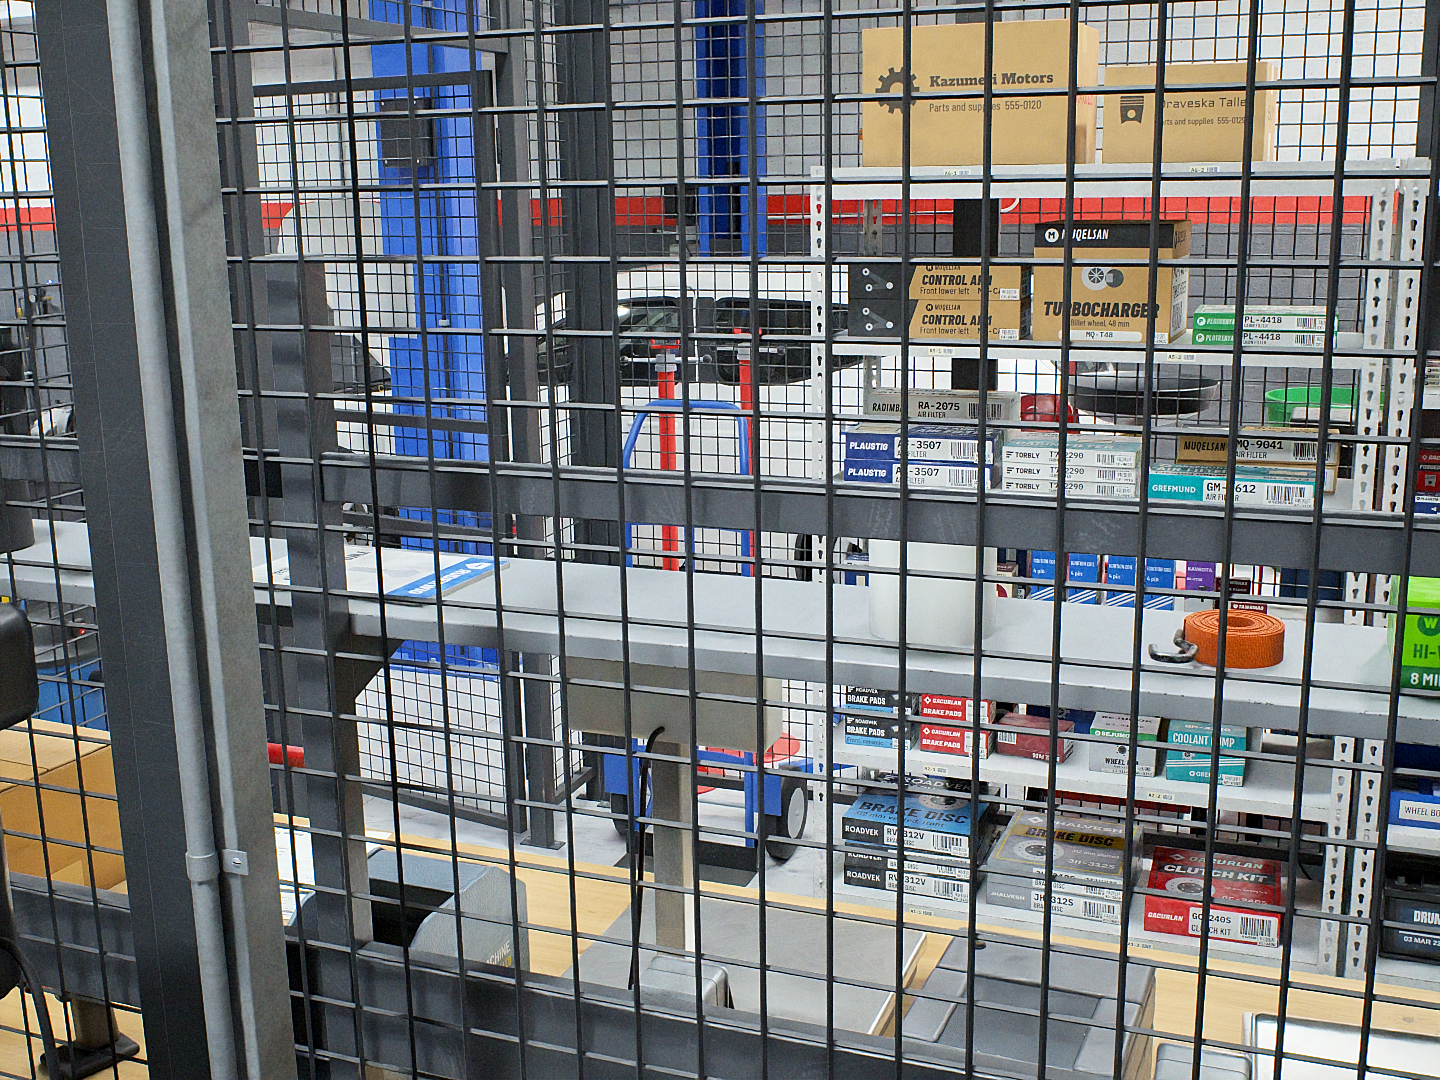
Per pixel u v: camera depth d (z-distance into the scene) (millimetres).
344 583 1316
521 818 4329
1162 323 3398
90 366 1213
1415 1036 1488
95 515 1243
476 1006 1322
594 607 1329
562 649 1125
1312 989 982
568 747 1142
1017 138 3387
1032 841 3881
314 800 1333
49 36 1162
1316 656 1161
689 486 1062
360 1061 1277
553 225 9449
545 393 6555
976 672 1014
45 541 1611
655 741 1511
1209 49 7916
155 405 955
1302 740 947
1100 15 8072
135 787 1289
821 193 3527
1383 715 1038
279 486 1295
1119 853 3803
